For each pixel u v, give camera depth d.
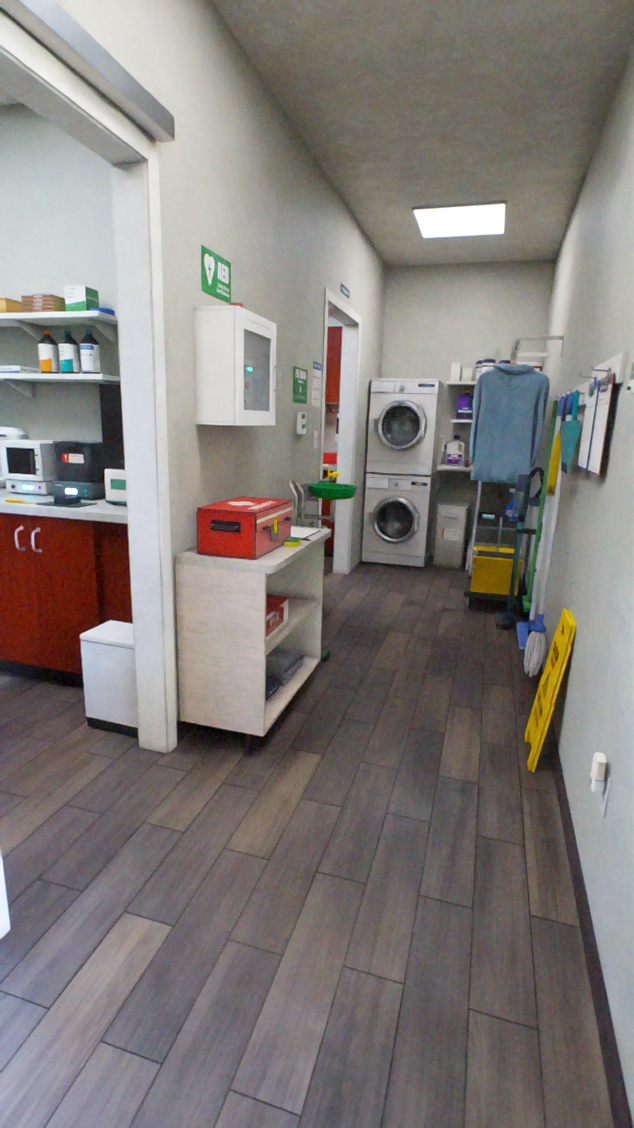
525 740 2.477
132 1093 1.145
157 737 2.301
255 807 2.003
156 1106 1.125
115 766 2.210
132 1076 1.174
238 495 2.727
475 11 2.086
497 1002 1.350
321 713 2.665
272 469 3.119
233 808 1.994
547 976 1.419
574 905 1.634
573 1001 1.359
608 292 2.185
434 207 3.929
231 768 2.222
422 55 2.344
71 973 1.386
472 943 1.503
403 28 2.188
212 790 2.087
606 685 1.575
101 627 2.472
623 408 1.721
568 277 3.736
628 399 1.667
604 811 1.445
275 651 2.869
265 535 2.238
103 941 1.473
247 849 1.806
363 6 2.080
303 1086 1.167
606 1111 1.141
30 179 2.879
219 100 2.197
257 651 2.188
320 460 3.946
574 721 1.977
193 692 2.316
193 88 2.019
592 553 1.967
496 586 4.167
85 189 2.809
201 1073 1.184
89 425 3.101
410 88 2.576
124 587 2.606
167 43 1.850
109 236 2.828
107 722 2.443
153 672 2.234
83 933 1.494
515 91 2.572
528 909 1.615
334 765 2.264
